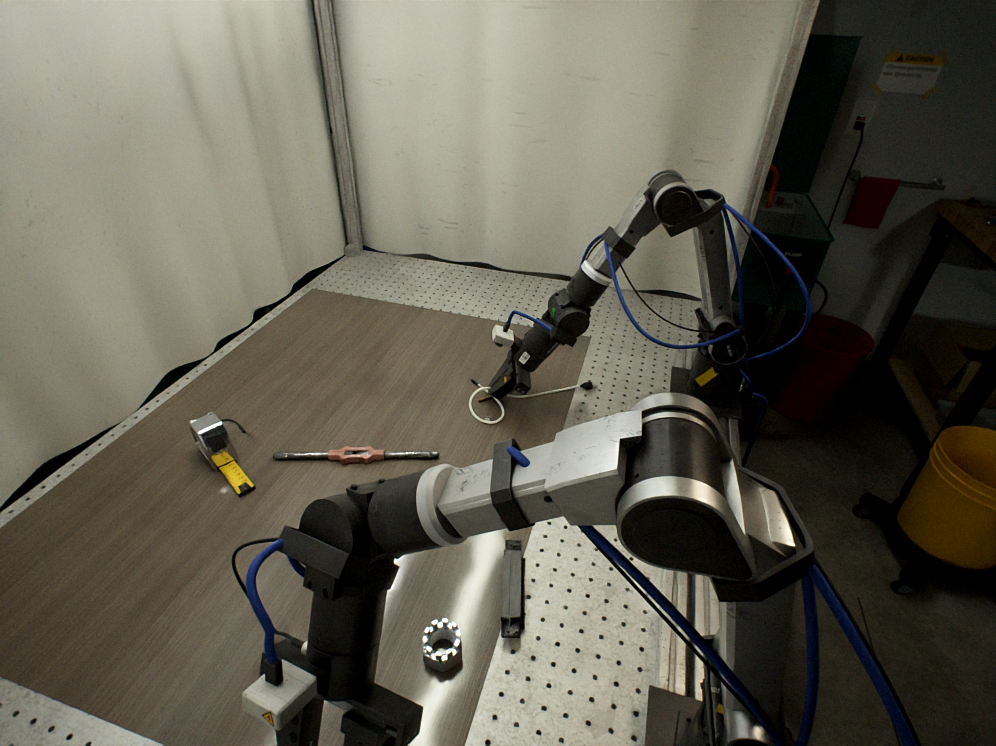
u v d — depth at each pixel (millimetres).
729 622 364
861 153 2047
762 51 1117
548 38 1211
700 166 1275
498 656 655
